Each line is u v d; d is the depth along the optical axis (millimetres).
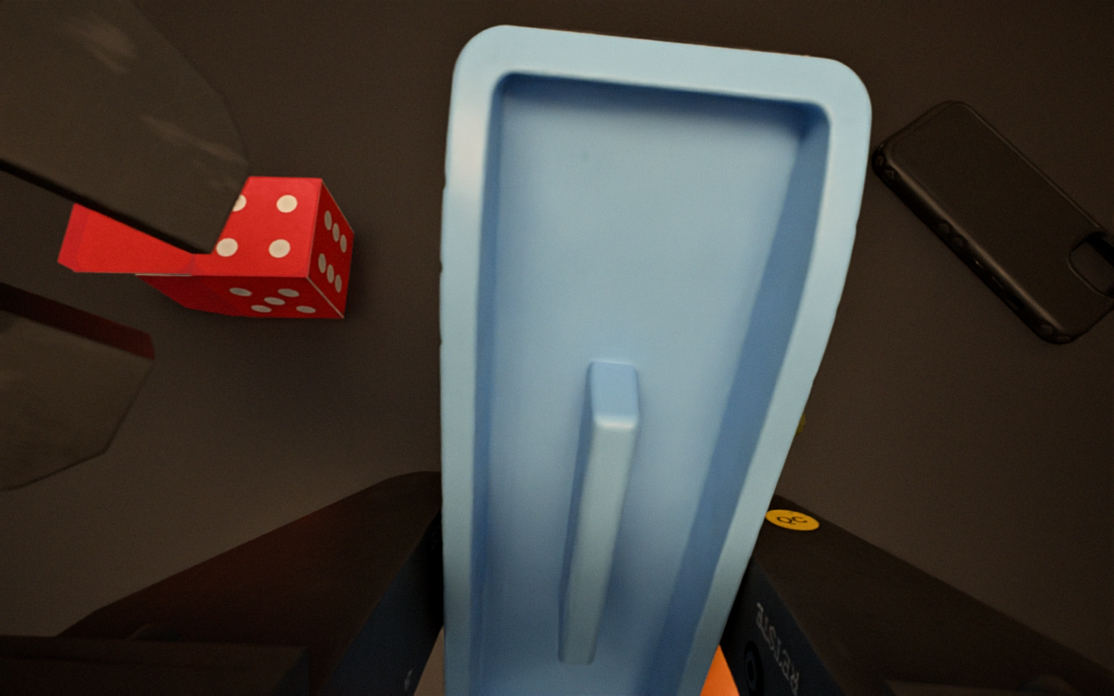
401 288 301
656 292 85
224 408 277
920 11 379
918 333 308
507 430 99
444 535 89
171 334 287
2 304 52
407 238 310
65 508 260
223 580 76
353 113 333
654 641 124
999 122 354
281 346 288
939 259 322
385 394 283
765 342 79
